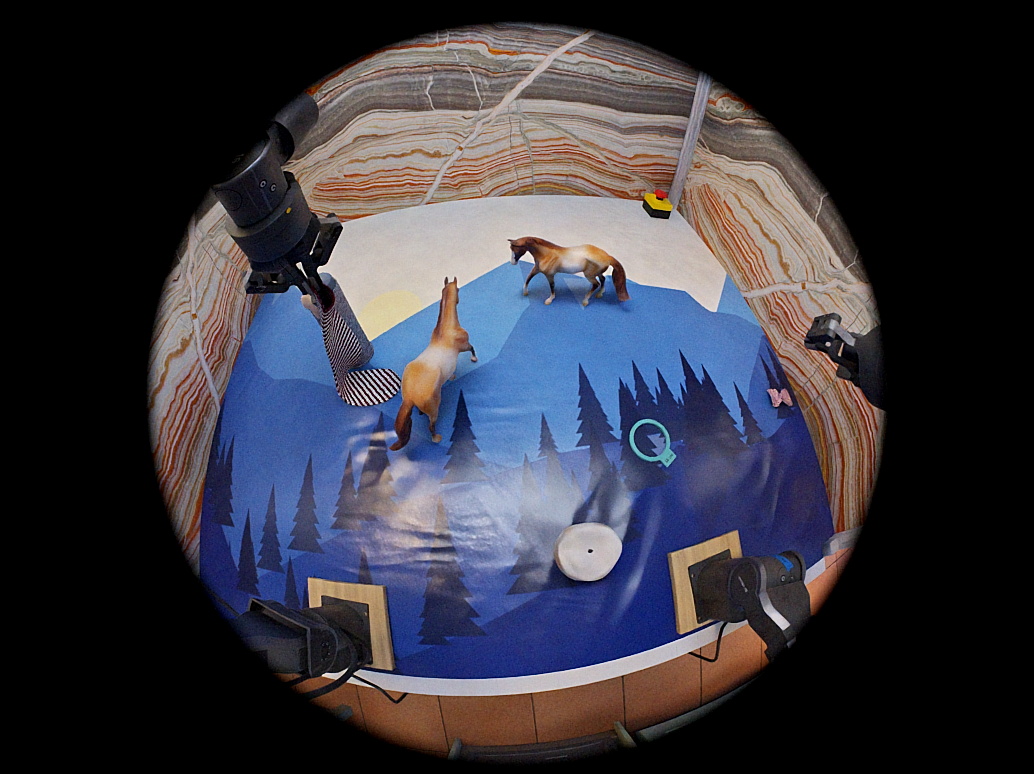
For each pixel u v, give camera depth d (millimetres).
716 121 492
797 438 454
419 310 588
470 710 695
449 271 644
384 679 282
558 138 663
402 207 802
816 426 438
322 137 528
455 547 386
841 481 355
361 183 696
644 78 473
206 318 427
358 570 361
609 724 646
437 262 661
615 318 580
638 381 512
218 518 366
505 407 488
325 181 652
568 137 661
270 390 500
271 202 155
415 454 449
